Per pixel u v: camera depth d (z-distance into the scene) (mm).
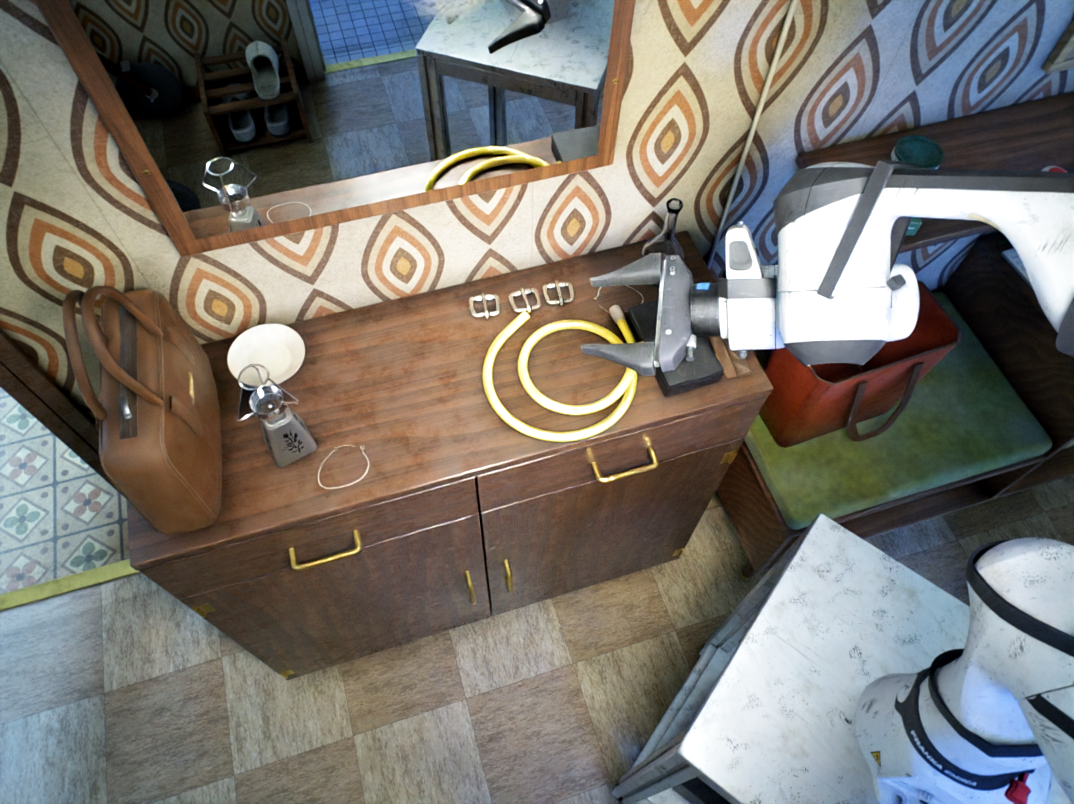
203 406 988
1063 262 549
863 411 1497
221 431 1083
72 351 798
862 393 1342
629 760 1665
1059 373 1508
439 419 1098
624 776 1558
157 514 939
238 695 1719
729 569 1879
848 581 1058
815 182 677
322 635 1462
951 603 1045
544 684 1739
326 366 1139
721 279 800
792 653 1009
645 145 1093
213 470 984
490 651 1773
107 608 1810
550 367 1145
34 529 1904
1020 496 1988
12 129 800
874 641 1018
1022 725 743
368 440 1079
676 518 1525
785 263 712
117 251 969
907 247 1120
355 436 1082
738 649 1011
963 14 1071
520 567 1484
